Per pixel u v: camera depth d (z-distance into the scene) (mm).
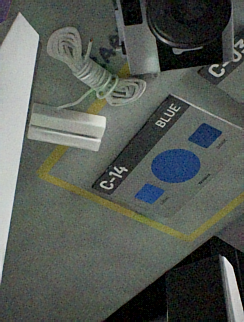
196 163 490
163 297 2129
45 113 443
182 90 438
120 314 2218
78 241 575
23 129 97
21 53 107
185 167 494
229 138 470
